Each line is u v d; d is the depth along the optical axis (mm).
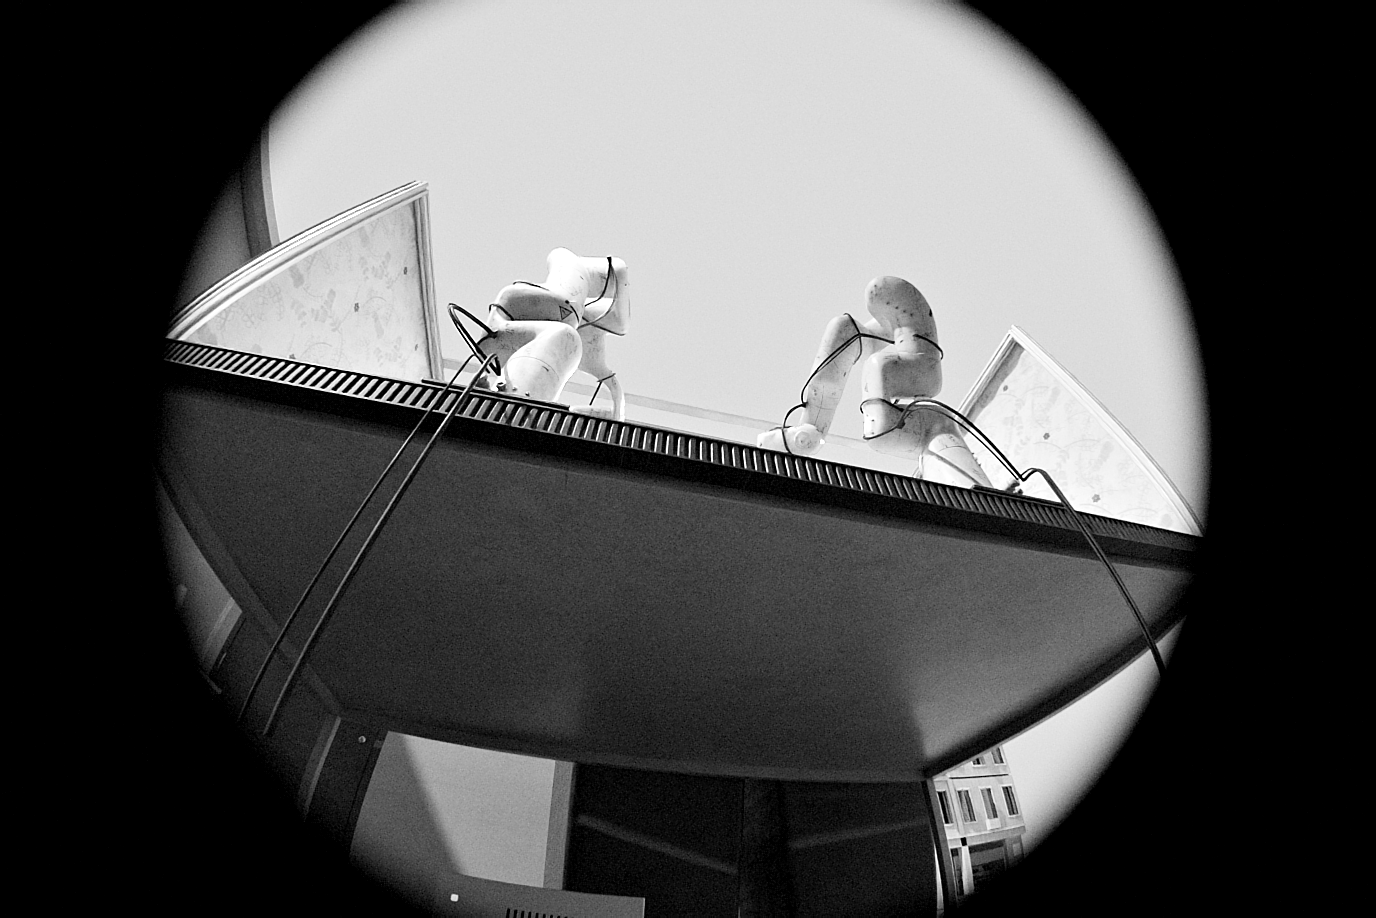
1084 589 671
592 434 482
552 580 674
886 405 855
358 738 1838
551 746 1199
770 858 1346
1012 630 751
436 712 1090
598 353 1112
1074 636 775
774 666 836
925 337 888
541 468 486
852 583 658
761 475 496
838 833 1294
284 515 605
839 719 1016
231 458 535
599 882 1101
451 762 1880
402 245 1162
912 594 675
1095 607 709
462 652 847
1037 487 1212
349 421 471
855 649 789
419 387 477
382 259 1084
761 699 939
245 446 521
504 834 1726
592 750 1214
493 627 775
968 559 618
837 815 1331
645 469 495
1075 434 1121
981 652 803
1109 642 801
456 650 843
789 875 1208
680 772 1229
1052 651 811
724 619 730
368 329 1091
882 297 931
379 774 1758
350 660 919
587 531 598
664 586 675
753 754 1196
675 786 1333
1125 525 587
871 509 525
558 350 738
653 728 1073
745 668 843
